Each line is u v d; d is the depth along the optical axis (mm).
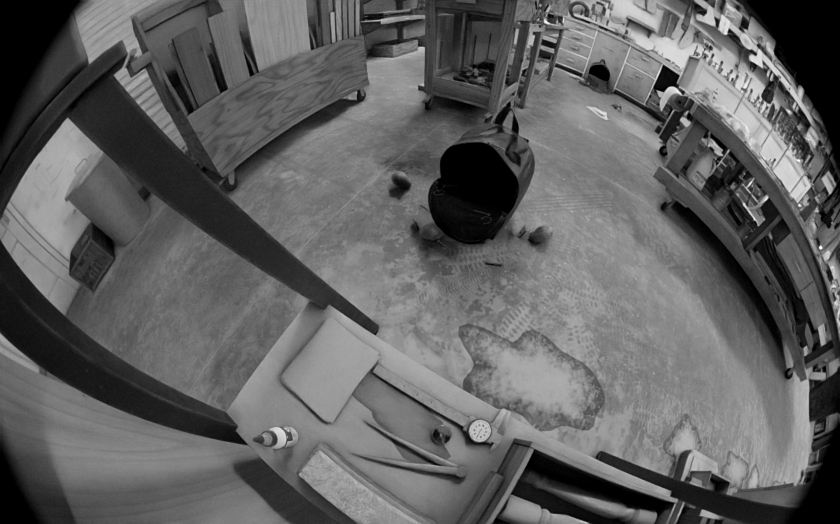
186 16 423
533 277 887
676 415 607
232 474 364
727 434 497
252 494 352
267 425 361
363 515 272
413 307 838
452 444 354
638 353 738
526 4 724
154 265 949
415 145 1267
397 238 967
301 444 350
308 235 984
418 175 1142
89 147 610
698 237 1036
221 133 891
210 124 812
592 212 1057
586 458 326
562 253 938
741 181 1039
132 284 899
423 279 885
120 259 990
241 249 237
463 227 895
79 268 726
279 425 362
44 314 55
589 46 1944
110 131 67
